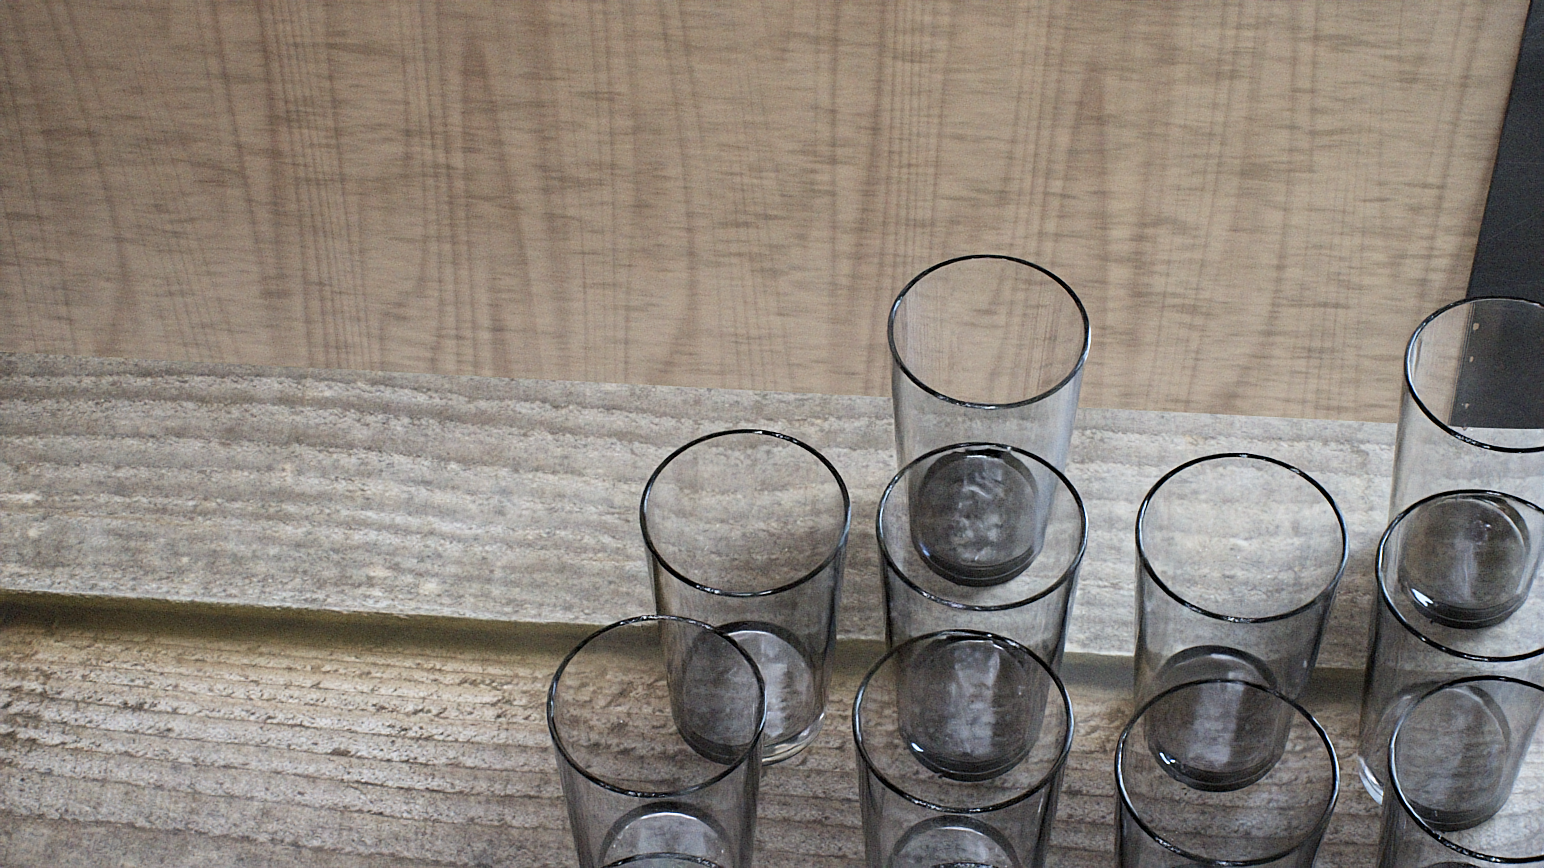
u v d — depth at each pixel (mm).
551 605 1202
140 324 1634
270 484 1236
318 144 1530
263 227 1575
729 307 1594
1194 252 1542
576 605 1202
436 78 1492
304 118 1518
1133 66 1456
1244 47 1443
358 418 1255
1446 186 1498
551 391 1262
